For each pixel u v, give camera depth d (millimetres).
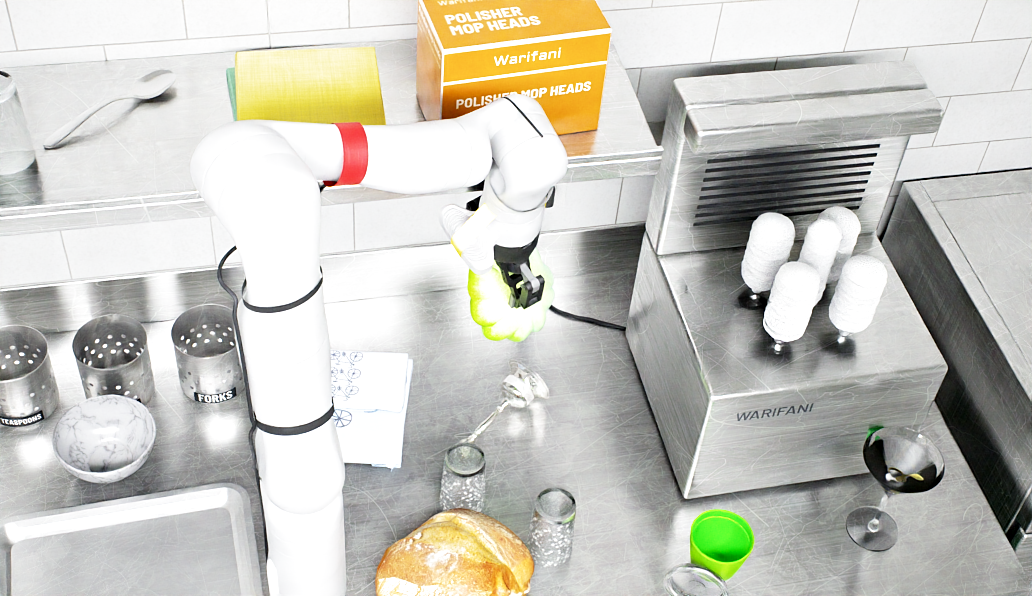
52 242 1912
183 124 1641
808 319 1768
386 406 1965
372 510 1863
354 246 2046
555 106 1644
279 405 1410
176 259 1986
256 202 1197
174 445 1910
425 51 1615
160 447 1906
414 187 1347
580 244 2140
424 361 2048
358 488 1886
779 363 1786
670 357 1881
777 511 1914
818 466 1909
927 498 1949
